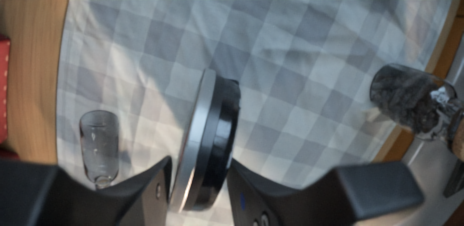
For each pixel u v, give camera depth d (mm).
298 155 250
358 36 197
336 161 261
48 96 191
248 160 246
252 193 81
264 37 191
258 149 241
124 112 208
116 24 172
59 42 171
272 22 186
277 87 213
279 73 207
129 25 174
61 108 198
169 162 128
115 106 204
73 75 186
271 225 61
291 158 251
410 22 192
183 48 189
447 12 187
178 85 203
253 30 188
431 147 238
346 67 210
